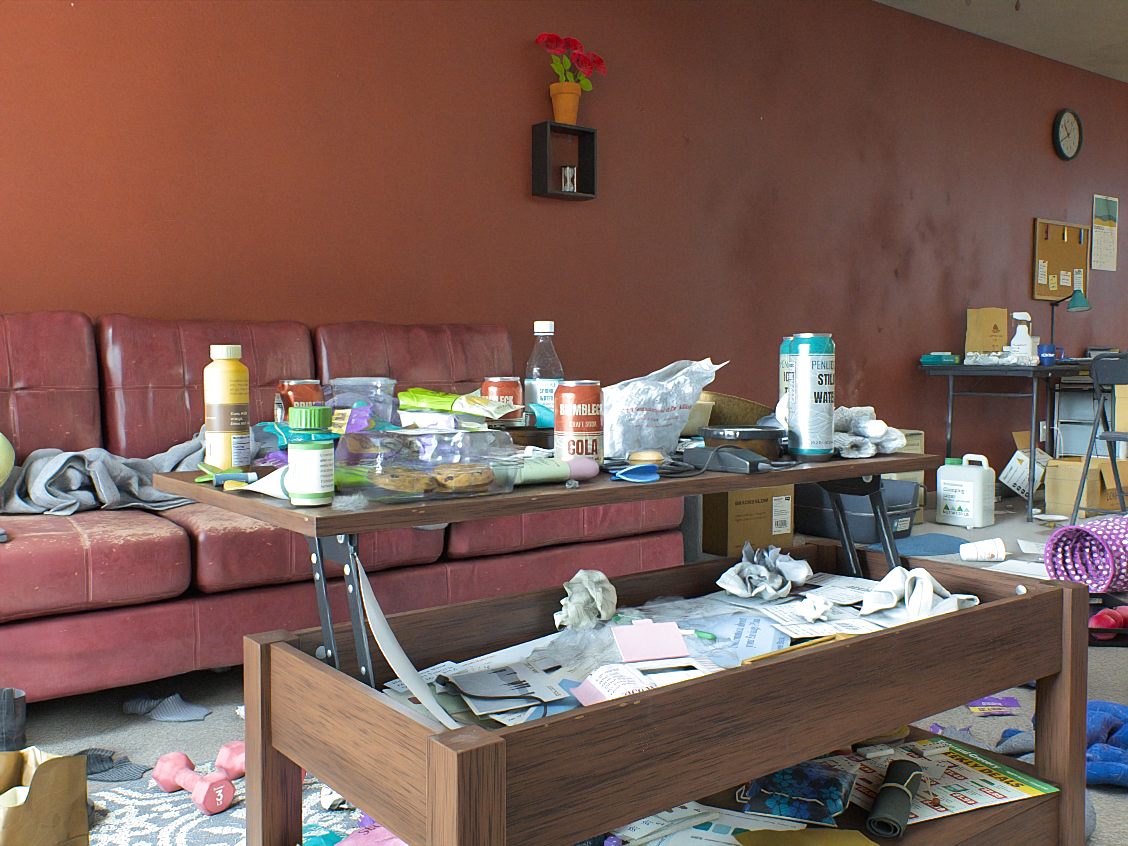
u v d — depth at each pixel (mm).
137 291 2985
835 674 1143
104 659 2085
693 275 4321
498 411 1482
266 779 1163
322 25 3289
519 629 1392
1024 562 3944
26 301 2815
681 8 4213
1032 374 4815
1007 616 1354
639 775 972
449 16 3565
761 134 4531
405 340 3154
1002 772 1482
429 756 867
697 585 1593
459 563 2593
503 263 3743
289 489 1075
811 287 4779
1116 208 6477
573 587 1405
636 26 4073
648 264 4166
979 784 1440
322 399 1462
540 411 1559
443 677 1206
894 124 5098
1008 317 5802
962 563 3970
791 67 4628
